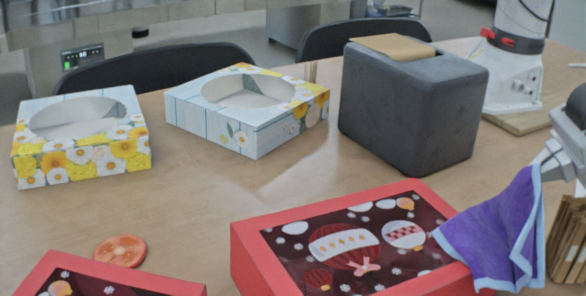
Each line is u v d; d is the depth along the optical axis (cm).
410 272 43.2
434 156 69.9
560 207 51.6
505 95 90.1
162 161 72.5
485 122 88.7
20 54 351.0
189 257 54.6
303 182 68.9
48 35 222.0
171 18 254.7
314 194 66.4
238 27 411.7
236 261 49.2
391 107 70.0
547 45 144.6
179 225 59.5
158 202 63.5
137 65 98.3
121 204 62.7
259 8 280.9
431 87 63.3
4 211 59.6
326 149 77.3
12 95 279.7
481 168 73.7
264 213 62.4
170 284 41.0
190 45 102.8
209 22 424.9
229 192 66.1
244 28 409.2
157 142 77.5
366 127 75.9
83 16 221.9
